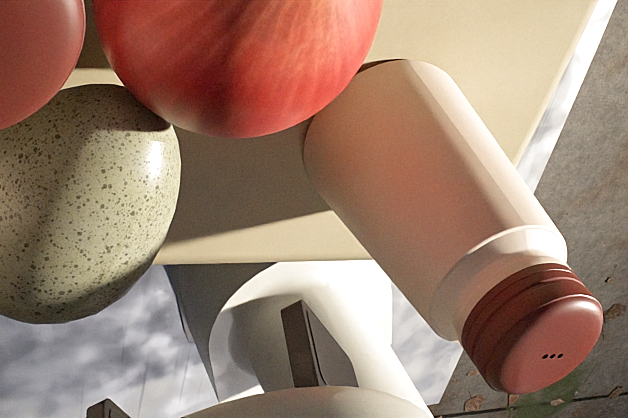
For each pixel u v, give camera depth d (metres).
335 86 0.215
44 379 0.622
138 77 0.207
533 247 0.255
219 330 0.545
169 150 0.236
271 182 0.318
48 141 0.223
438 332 0.269
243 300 0.537
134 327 0.624
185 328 0.637
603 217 1.680
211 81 0.198
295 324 0.150
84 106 0.227
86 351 0.621
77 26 0.136
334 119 0.298
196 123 0.214
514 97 0.339
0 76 0.134
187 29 0.191
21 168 0.223
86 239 0.226
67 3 0.132
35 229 0.223
